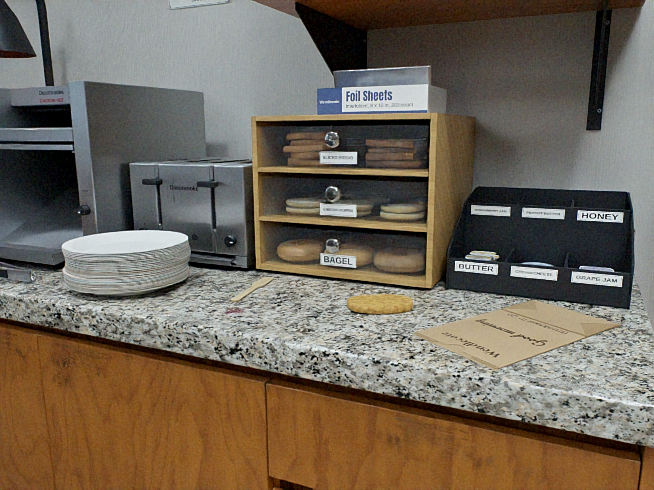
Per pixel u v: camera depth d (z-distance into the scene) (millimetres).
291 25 1424
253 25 1469
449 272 1013
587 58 1162
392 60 1333
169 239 1098
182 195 1179
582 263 1041
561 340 765
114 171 1210
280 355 778
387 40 1329
